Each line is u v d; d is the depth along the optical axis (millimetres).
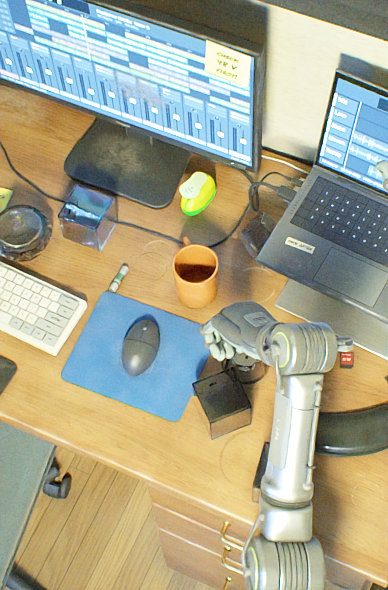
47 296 1908
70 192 2048
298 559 1484
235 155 1888
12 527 2026
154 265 1964
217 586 2321
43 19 1795
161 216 2015
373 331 1879
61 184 2057
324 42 1780
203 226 2001
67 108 2145
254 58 1640
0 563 1997
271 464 1514
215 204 2024
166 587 2422
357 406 1819
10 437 2106
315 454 1780
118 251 1981
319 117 1955
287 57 1853
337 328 1884
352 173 1852
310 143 2034
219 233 1993
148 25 1685
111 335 1894
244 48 1638
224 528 1839
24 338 1886
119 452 1793
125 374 1857
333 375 1848
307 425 1479
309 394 1465
